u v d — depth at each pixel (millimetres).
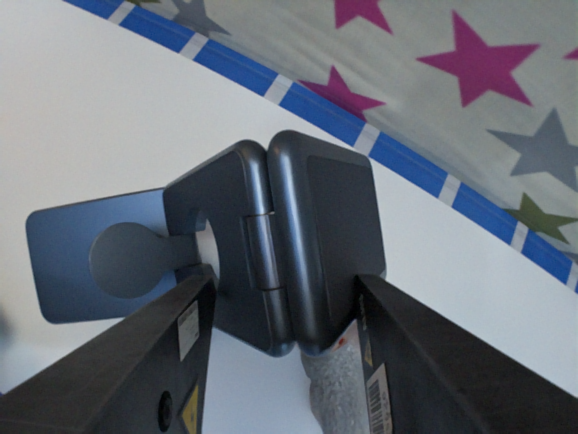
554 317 228
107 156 207
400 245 221
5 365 177
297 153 86
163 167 210
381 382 78
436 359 53
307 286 85
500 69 134
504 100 149
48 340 184
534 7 99
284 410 196
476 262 226
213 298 112
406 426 60
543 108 138
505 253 230
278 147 85
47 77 209
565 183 172
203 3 195
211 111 219
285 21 179
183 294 90
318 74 211
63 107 208
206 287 102
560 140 148
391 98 196
